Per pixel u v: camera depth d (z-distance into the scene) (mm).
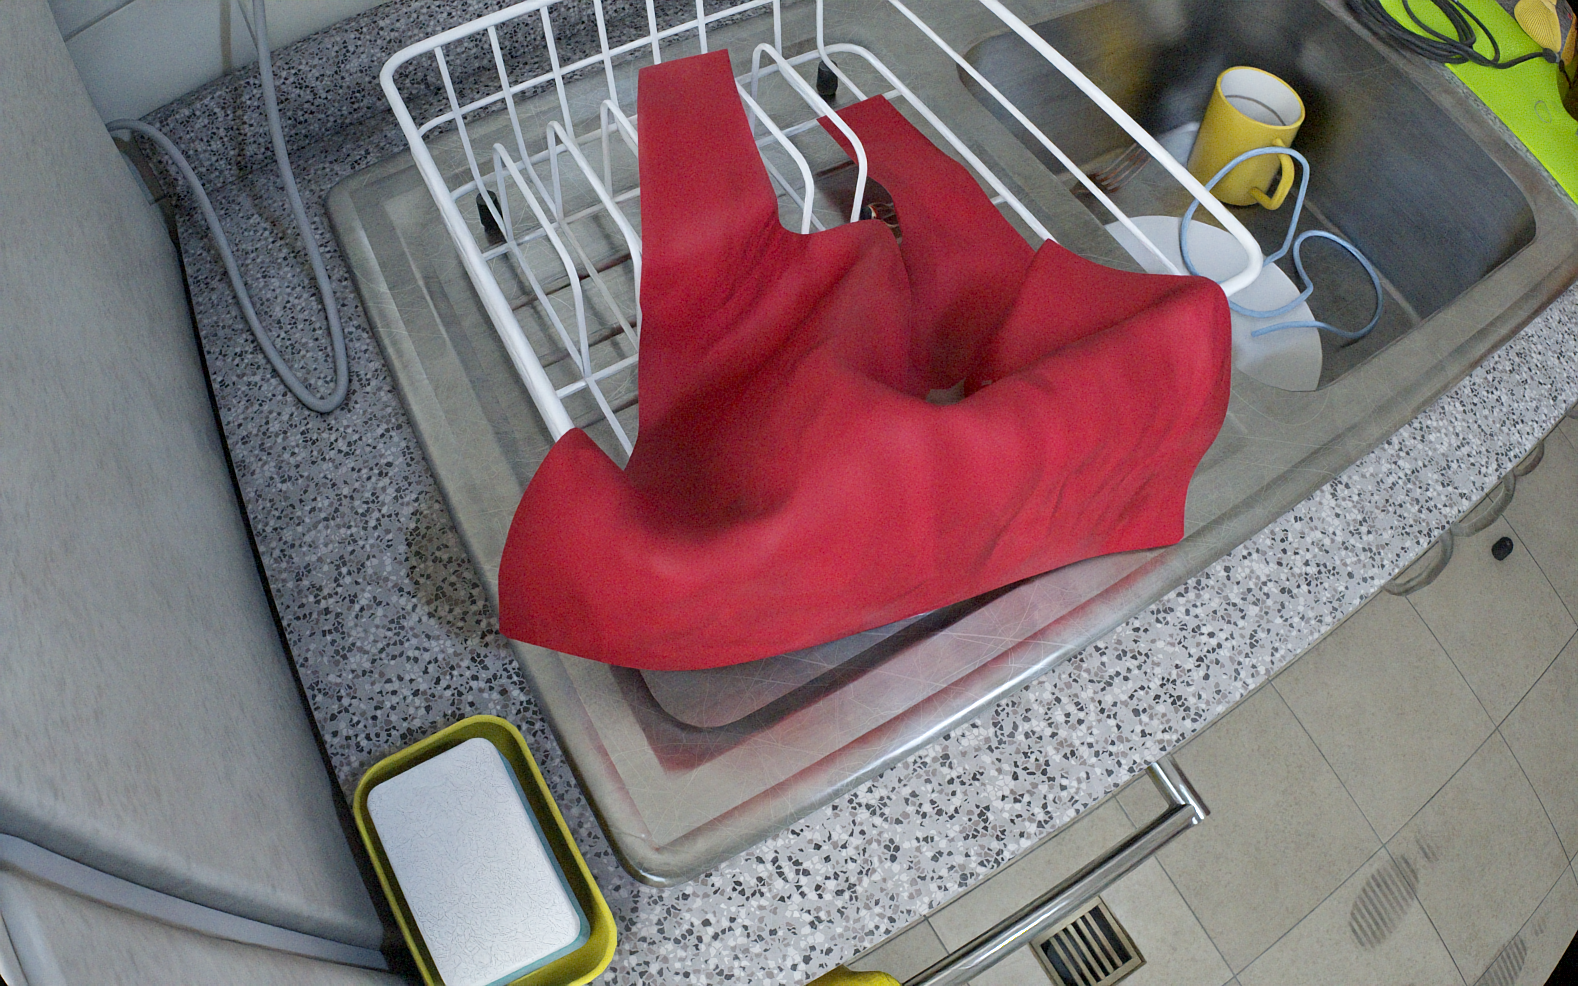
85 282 378
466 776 384
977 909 1220
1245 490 488
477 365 533
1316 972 1151
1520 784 1255
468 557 475
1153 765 479
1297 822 1257
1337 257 795
